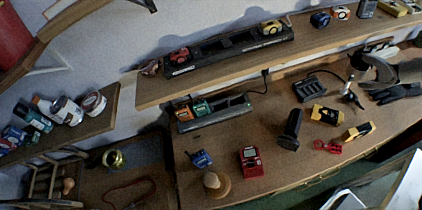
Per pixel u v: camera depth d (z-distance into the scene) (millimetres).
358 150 512
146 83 510
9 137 531
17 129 564
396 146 897
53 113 468
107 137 908
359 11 434
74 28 416
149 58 574
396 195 378
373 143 504
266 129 665
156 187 742
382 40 686
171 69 474
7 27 237
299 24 493
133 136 954
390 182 988
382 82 380
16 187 1143
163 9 451
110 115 519
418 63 280
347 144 538
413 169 392
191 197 591
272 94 747
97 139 904
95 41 470
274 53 446
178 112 670
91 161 917
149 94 479
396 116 518
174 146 728
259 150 627
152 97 469
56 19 186
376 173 643
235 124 714
